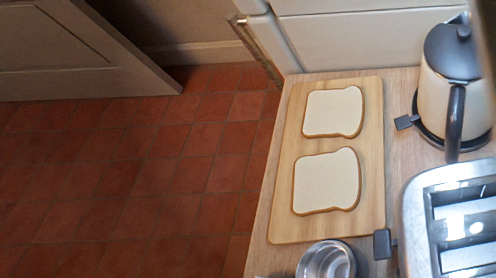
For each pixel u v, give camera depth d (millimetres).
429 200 395
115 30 1283
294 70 721
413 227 376
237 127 1548
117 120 1539
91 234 1224
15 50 1283
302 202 528
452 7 621
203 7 1476
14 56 1312
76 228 1235
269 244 512
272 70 783
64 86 1503
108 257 1179
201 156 1451
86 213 1271
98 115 1552
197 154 1455
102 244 1204
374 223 524
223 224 1278
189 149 1468
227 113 1591
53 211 1267
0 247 1174
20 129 1486
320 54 686
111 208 1289
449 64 487
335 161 574
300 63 723
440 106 536
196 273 1165
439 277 343
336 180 553
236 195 1352
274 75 795
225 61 1772
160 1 1420
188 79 1706
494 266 351
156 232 1244
